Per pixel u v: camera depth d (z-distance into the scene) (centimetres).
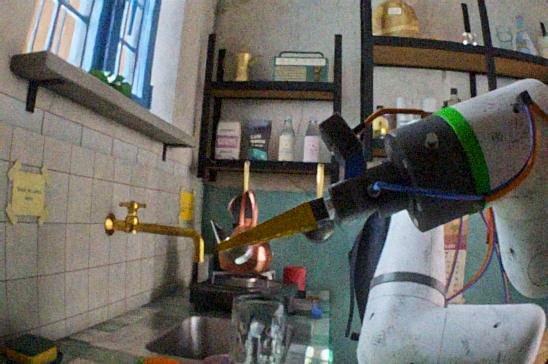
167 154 143.9
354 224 174.0
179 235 99.8
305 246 175.9
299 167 162.1
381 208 38.7
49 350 61.6
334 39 164.5
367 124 42.2
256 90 171.4
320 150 178.7
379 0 181.0
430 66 171.9
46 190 76.9
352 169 40.2
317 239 156.2
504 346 50.0
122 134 110.9
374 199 37.4
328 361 83.6
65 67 68.9
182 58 152.5
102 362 70.7
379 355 58.5
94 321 94.7
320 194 154.2
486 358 50.7
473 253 165.6
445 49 150.9
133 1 113.1
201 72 175.9
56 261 80.2
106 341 83.2
